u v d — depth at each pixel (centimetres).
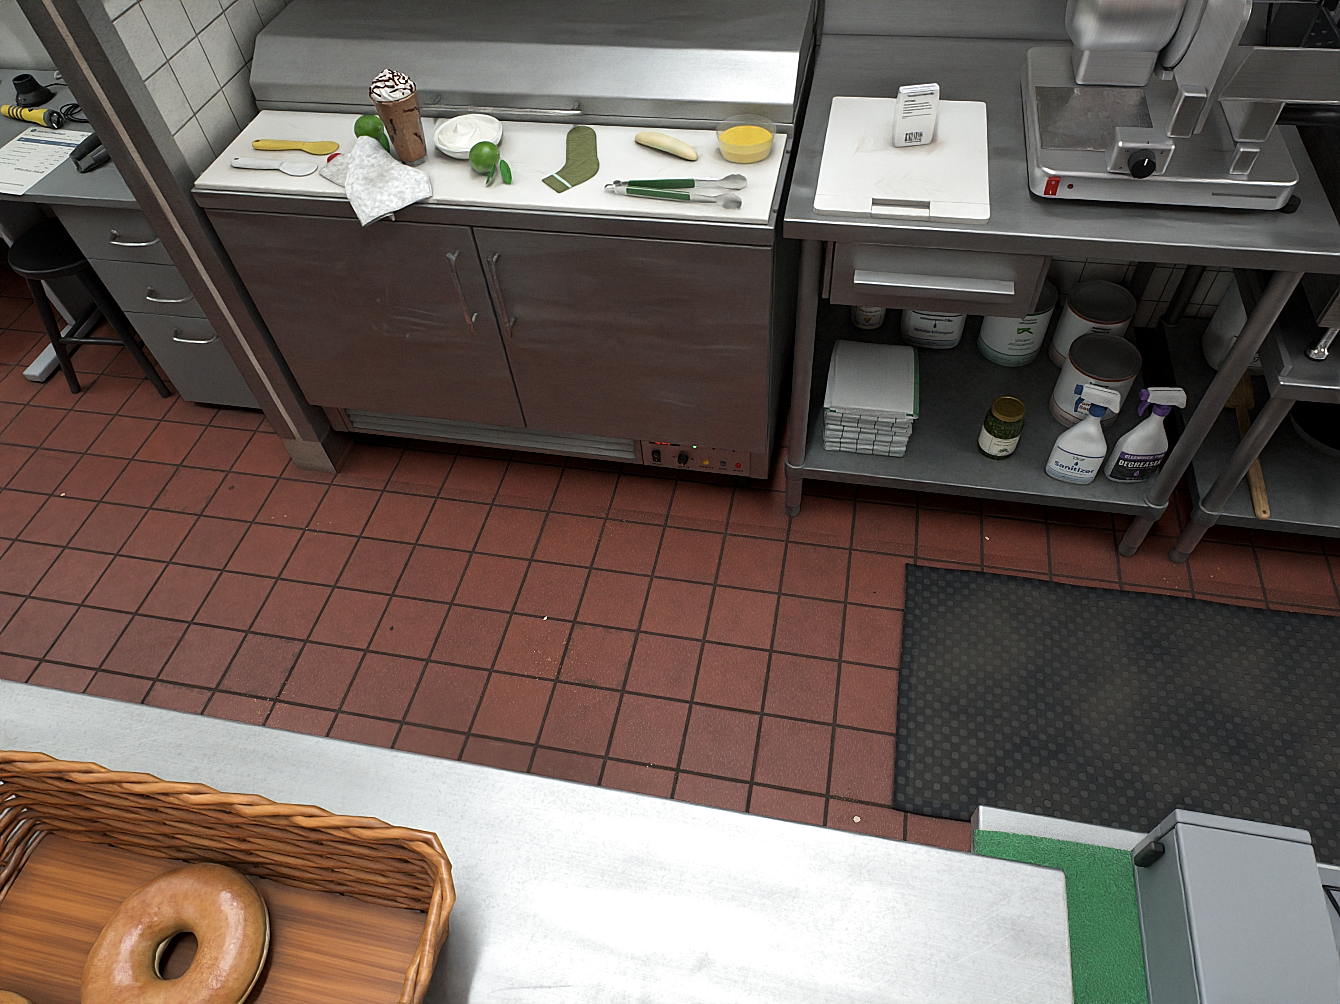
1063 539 218.6
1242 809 175.2
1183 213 150.7
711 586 216.5
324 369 214.2
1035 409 219.2
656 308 178.4
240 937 51.9
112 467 254.7
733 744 191.0
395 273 185.2
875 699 195.4
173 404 269.7
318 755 62.8
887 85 184.0
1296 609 202.6
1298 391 163.4
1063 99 162.1
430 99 185.4
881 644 203.7
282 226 181.3
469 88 182.2
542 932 54.6
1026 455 210.2
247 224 182.8
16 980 54.2
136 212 210.1
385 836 50.4
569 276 176.5
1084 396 186.3
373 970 53.3
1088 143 152.6
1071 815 176.5
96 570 231.7
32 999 53.5
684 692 199.4
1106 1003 76.6
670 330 182.2
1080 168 148.8
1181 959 71.2
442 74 183.5
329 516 238.1
